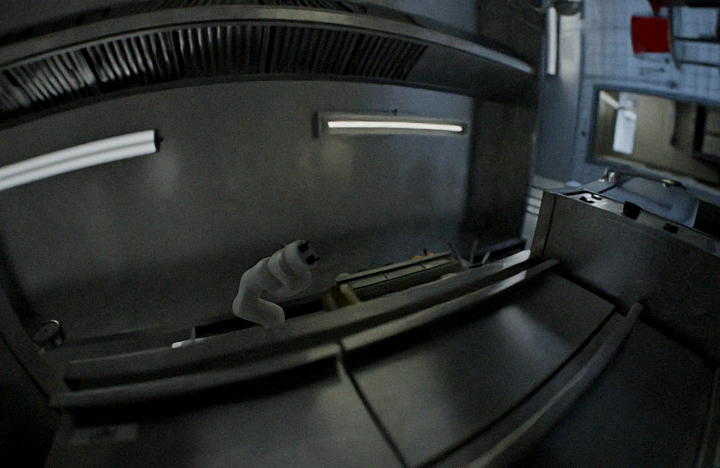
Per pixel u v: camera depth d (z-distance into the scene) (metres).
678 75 1.696
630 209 0.503
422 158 2.220
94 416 0.208
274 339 0.377
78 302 1.268
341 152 1.890
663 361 0.305
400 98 1.936
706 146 2.808
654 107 3.891
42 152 0.895
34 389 0.181
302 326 0.409
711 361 0.273
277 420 0.278
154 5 0.904
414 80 1.872
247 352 0.356
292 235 1.941
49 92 0.754
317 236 2.037
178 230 1.538
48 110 0.824
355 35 1.331
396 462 0.238
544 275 0.602
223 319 1.456
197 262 1.667
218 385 0.305
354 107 1.808
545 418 0.242
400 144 2.080
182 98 1.282
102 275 1.335
